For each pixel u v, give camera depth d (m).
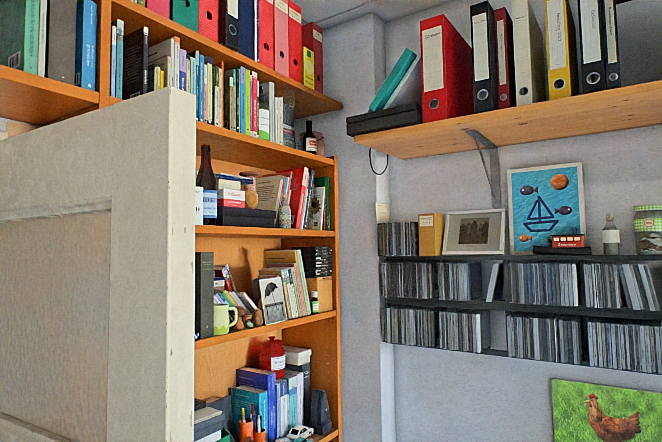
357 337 1.733
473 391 1.577
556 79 1.168
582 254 1.328
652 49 1.336
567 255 1.358
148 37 1.189
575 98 1.101
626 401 1.311
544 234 1.438
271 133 1.477
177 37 1.169
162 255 0.510
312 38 1.727
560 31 1.169
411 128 1.345
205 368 1.513
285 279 1.492
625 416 1.310
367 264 1.725
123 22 1.044
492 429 1.534
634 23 1.365
